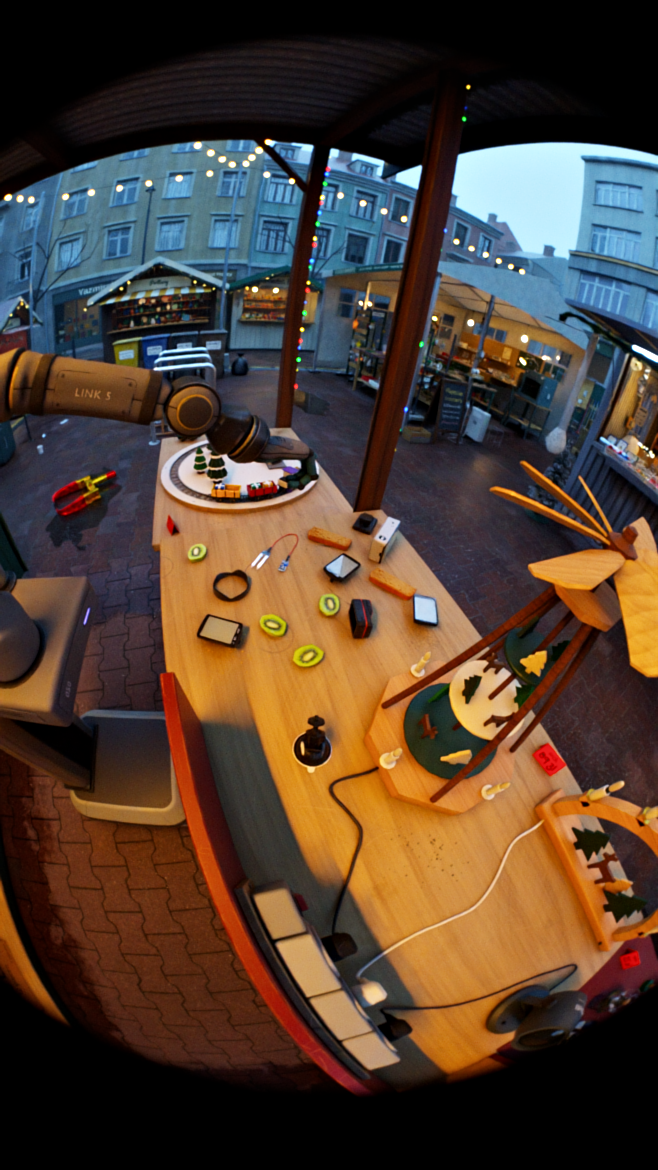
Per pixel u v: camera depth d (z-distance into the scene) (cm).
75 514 206.2
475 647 33.3
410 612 69.0
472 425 425.8
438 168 31.4
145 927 52.0
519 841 34.6
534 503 20.7
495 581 214.9
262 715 48.6
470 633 66.7
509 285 286.4
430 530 248.0
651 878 53.3
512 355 559.1
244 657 55.9
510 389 609.6
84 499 214.4
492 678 39.9
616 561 17.7
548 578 16.2
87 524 199.9
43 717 35.5
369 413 452.4
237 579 69.1
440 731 44.7
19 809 66.8
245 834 34.4
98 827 77.4
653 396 217.6
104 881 61.2
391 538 78.0
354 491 273.9
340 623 64.6
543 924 21.5
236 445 37.0
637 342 158.8
